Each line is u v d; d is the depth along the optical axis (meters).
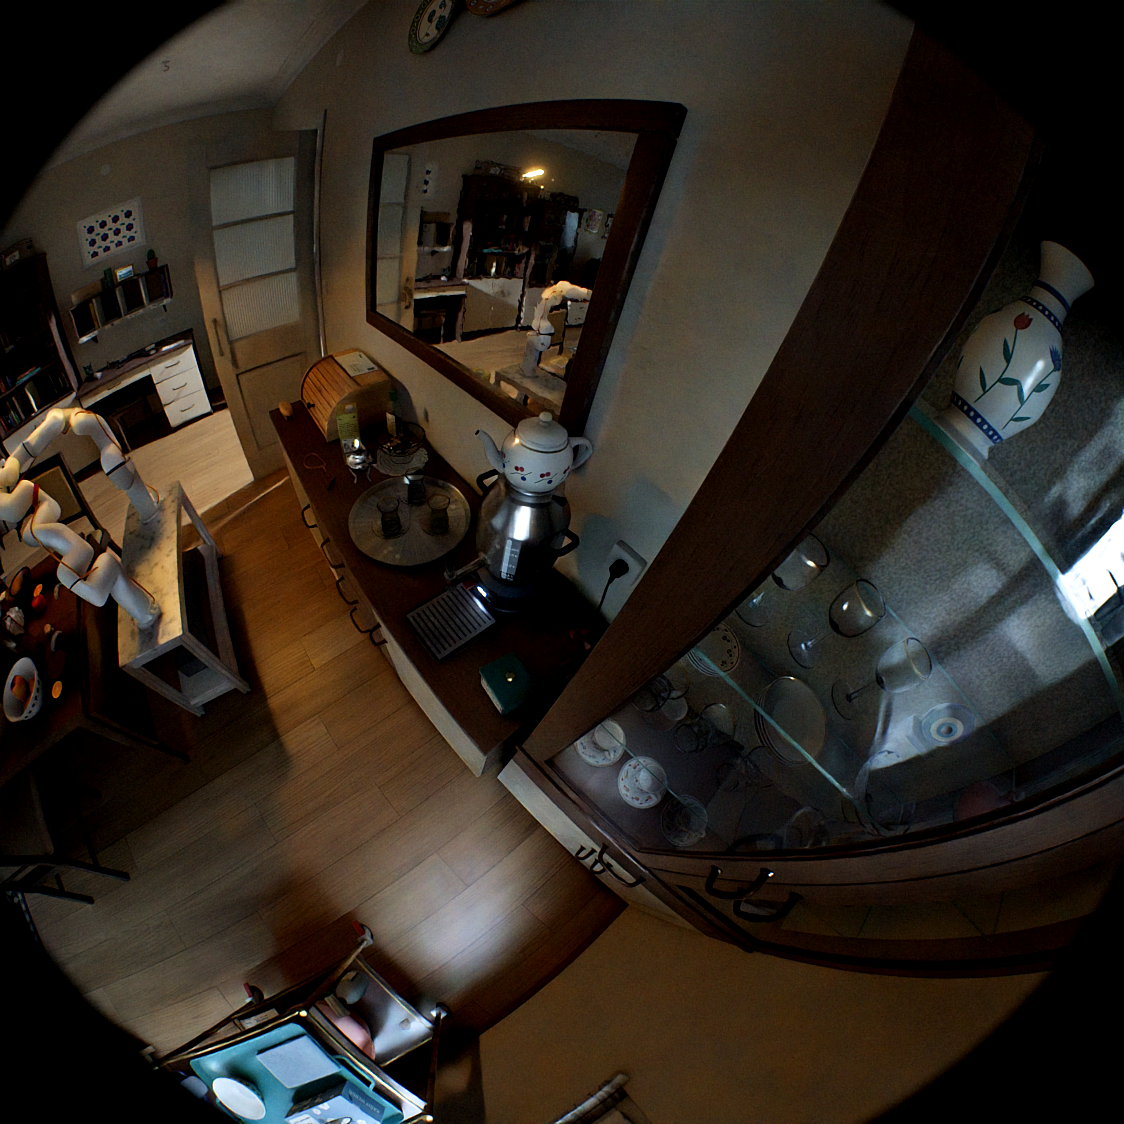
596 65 0.281
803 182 0.262
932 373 0.086
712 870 0.381
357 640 1.618
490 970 0.861
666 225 0.424
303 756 1.224
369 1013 0.520
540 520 0.699
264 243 1.128
